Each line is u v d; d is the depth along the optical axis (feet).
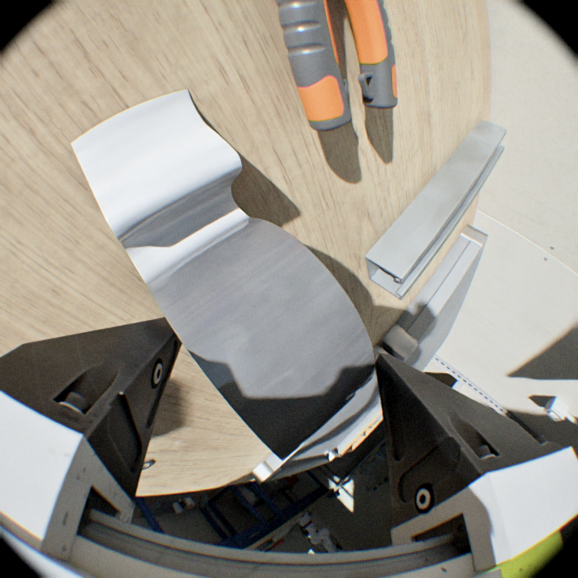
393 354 1.516
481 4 0.485
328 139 0.491
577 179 0.831
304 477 14.354
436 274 1.554
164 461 0.725
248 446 1.091
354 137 0.531
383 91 0.382
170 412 0.620
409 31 0.426
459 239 1.596
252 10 0.253
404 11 0.379
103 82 0.212
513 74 0.740
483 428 0.186
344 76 0.420
